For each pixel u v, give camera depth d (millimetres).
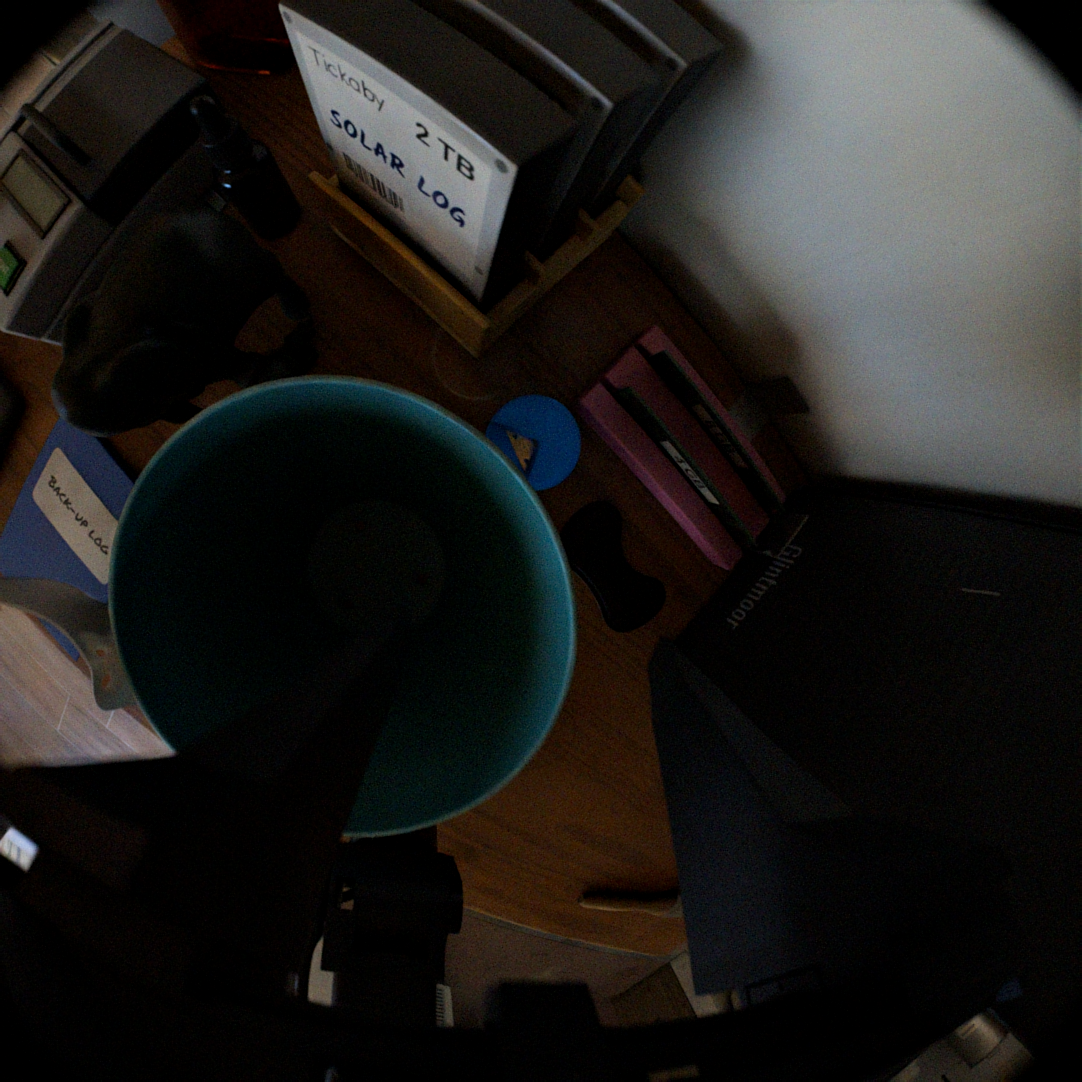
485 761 179
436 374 234
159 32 146
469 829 309
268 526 203
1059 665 93
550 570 168
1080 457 101
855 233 128
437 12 73
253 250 134
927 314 129
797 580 241
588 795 326
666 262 236
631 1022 1534
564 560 147
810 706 181
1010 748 95
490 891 332
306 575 237
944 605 151
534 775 309
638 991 1666
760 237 169
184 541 152
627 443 246
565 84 83
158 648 140
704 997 1429
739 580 285
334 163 136
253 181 139
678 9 74
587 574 278
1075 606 96
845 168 106
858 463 248
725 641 258
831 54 70
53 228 102
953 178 77
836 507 250
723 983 53
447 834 306
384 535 244
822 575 227
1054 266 68
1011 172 58
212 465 144
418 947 162
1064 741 78
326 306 211
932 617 154
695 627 289
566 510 269
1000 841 79
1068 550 107
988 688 114
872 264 133
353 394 136
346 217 163
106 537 196
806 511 272
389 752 200
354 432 178
